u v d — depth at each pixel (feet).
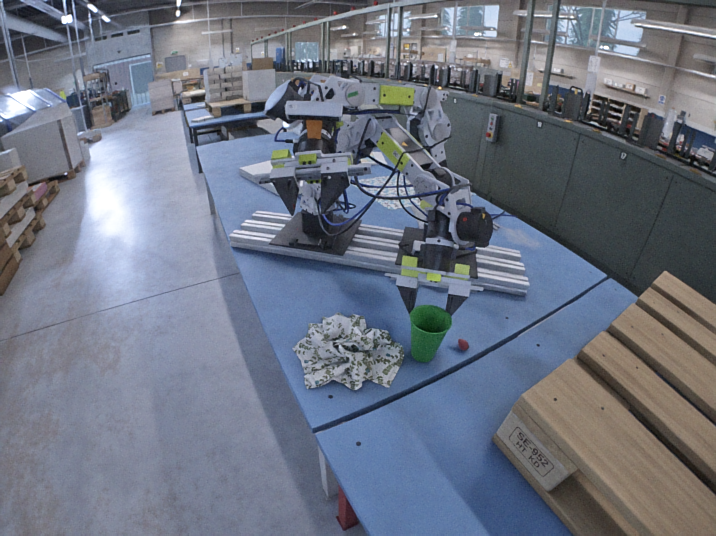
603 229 5.851
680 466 1.016
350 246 3.393
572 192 6.325
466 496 1.488
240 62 47.406
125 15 34.801
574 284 3.040
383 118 2.219
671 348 1.647
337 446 1.757
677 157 4.916
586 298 2.852
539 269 3.246
